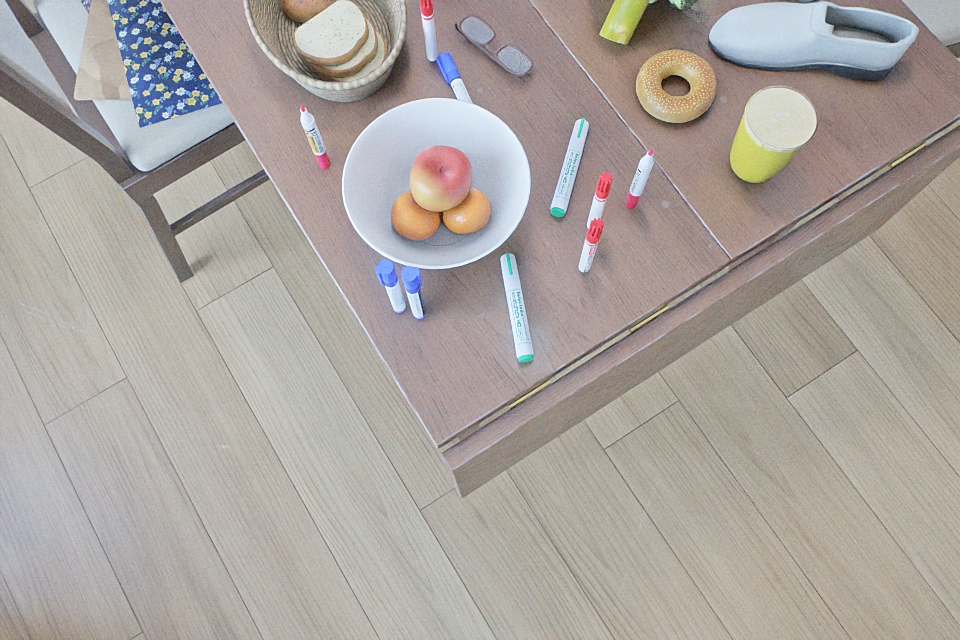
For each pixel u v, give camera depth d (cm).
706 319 114.4
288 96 111.2
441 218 104.8
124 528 169.1
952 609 162.2
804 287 182.2
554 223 105.2
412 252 101.6
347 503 169.9
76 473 172.5
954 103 109.4
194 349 180.1
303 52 107.0
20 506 170.7
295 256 186.1
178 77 144.0
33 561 167.4
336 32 107.7
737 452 171.8
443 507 169.4
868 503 168.4
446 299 102.4
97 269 185.9
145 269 185.7
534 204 106.0
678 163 107.4
